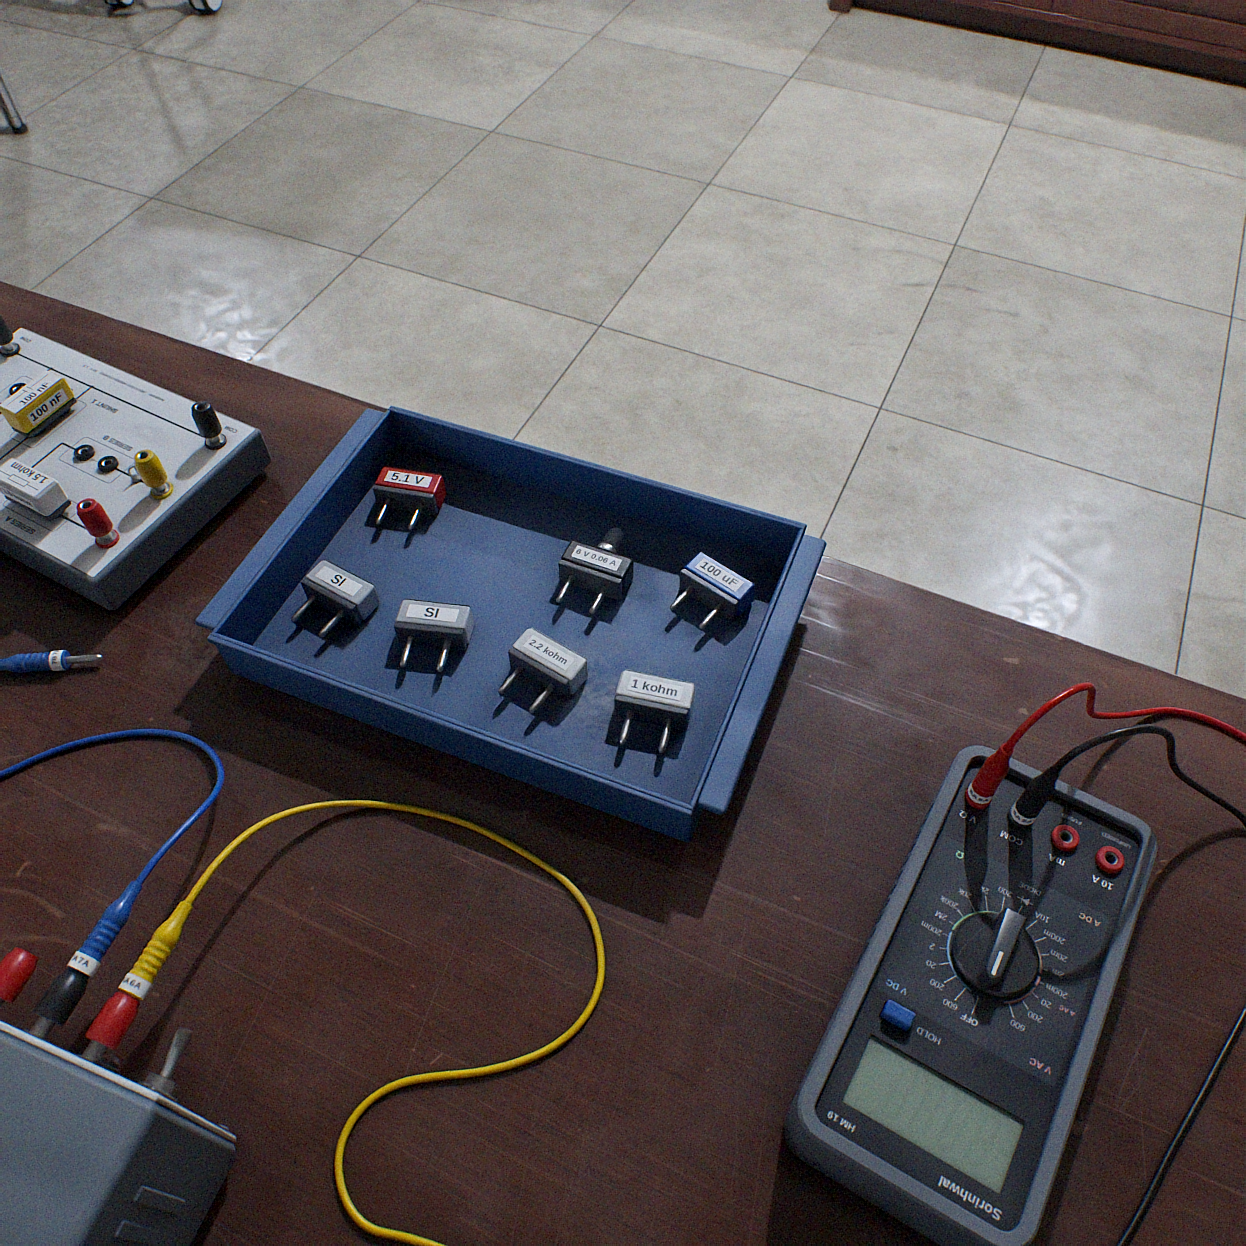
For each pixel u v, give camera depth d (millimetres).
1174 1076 398
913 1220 358
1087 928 396
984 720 497
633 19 2950
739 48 2835
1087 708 438
